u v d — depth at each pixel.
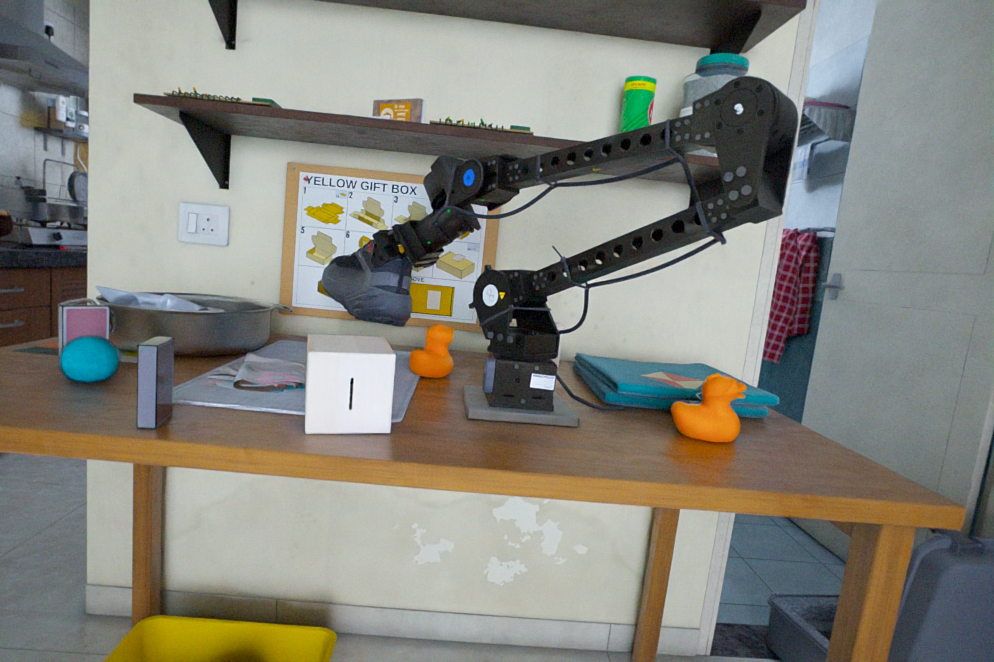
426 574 1.435
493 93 1.278
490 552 1.433
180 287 1.312
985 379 1.612
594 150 0.729
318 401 0.645
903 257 1.944
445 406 0.832
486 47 1.264
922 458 1.795
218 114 1.062
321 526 1.407
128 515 1.385
